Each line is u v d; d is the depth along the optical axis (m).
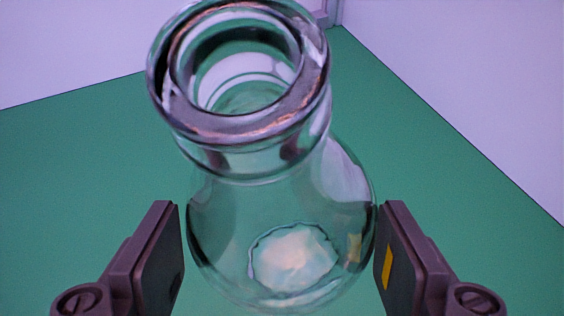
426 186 0.647
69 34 0.745
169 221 0.118
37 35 0.722
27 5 0.682
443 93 0.729
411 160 0.684
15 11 0.680
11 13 0.680
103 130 0.746
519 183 0.640
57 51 0.757
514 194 0.633
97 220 0.615
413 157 0.688
